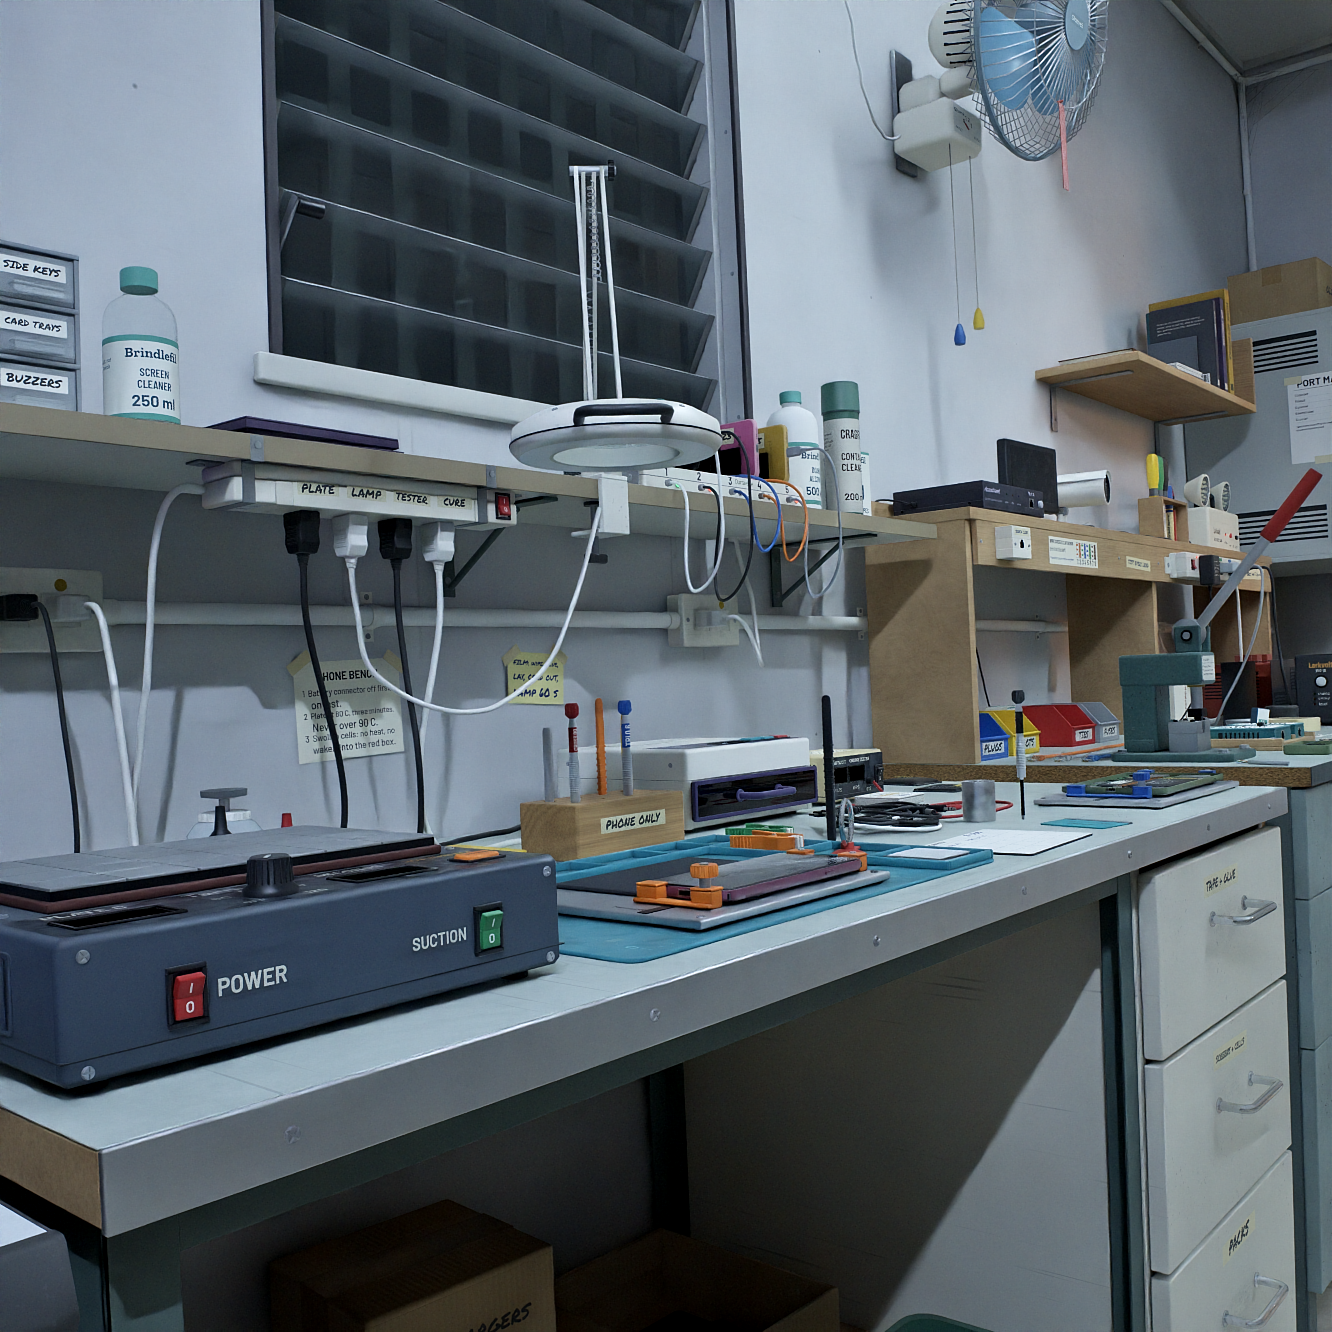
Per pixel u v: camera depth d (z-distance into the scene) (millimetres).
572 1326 1335
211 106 1239
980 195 2474
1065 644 2677
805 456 1774
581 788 1444
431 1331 1090
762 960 752
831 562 2024
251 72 1274
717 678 1796
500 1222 1239
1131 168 3098
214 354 1232
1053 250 2722
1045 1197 1324
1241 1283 1404
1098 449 2856
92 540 1135
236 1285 1206
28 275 943
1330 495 3059
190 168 1220
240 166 1261
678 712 1730
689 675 1750
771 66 1960
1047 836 1192
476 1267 1143
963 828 1300
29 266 944
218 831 928
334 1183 562
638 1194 1631
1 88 1086
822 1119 1504
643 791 1285
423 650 1410
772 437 1630
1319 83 3686
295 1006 585
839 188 2090
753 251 1903
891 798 1507
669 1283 1536
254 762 1248
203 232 1228
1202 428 3253
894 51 2228
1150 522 2714
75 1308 376
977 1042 1373
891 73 2232
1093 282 2880
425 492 1187
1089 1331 1294
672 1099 1641
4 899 599
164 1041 537
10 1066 544
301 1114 516
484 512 1238
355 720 1335
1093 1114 1290
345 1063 555
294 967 586
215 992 556
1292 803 1627
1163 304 3036
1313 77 3696
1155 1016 1250
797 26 2019
